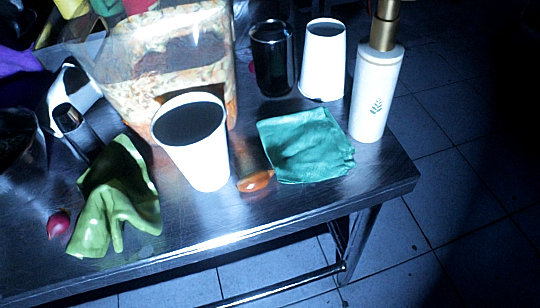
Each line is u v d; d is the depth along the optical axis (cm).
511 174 107.6
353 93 40.8
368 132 43.2
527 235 92.6
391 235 97.1
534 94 133.9
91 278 35.3
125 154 41.2
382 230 98.5
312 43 44.9
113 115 52.6
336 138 45.5
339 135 45.8
